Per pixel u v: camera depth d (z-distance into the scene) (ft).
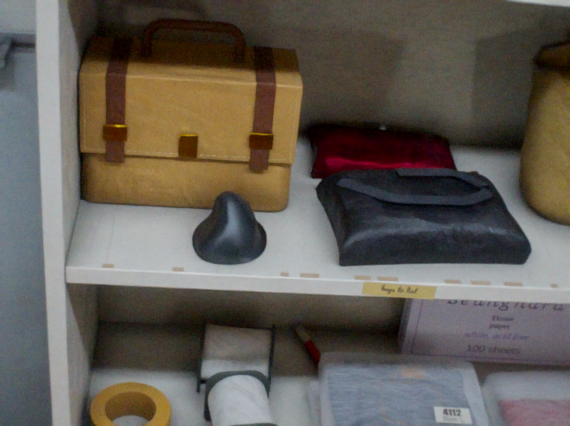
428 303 4.814
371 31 4.236
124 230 3.655
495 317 4.871
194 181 3.758
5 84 4.418
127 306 4.988
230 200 3.529
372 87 4.384
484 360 5.025
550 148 3.795
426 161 4.129
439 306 4.825
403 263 3.632
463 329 4.909
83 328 4.203
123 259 3.492
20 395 5.460
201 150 3.658
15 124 4.532
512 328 4.912
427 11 4.197
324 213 3.897
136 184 3.751
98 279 3.454
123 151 3.635
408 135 4.334
